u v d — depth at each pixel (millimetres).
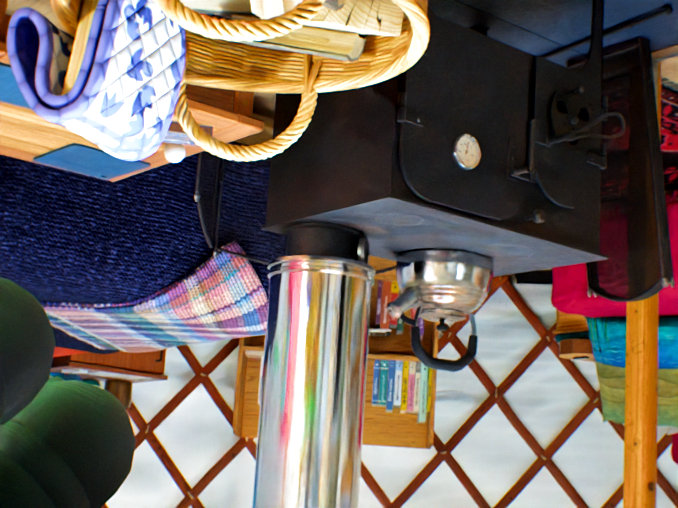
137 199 3119
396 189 2182
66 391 110
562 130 2457
